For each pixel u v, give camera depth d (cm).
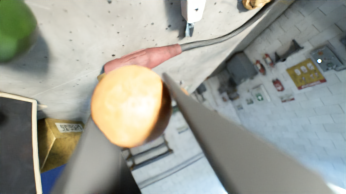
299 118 197.7
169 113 6.1
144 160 296.2
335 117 138.1
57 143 27.3
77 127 27.1
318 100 157.8
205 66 34.6
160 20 11.9
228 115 401.1
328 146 153.6
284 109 227.7
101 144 5.5
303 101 183.4
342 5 98.1
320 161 169.2
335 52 120.4
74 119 27.3
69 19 7.1
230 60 309.0
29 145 9.5
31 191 7.9
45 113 17.2
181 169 299.0
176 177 292.4
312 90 163.8
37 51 7.7
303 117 189.3
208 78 416.6
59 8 6.0
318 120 163.6
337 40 114.4
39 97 12.8
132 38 12.6
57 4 5.8
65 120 24.2
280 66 211.1
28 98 11.2
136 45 14.1
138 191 6.3
